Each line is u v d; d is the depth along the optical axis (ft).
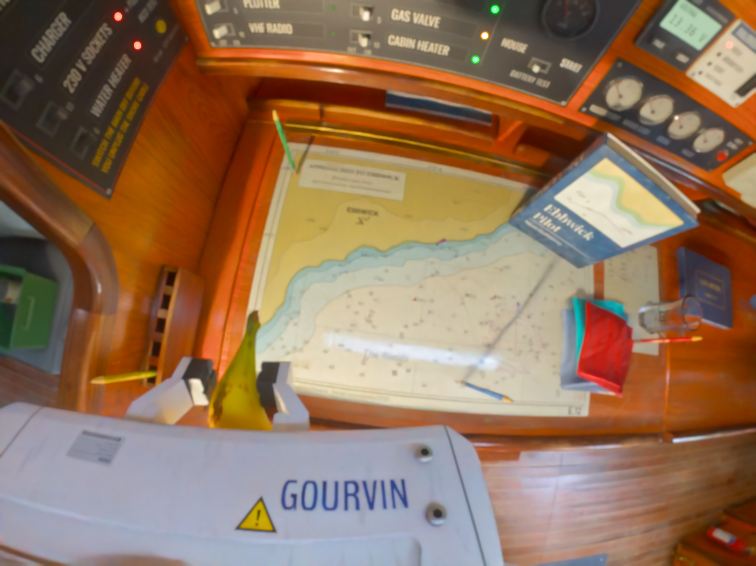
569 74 0.925
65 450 0.229
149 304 1.099
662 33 0.649
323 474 0.278
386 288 1.524
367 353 1.458
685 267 1.689
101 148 0.703
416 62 1.018
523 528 3.826
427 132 1.695
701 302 1.655
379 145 1.675
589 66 0.869
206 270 1.459
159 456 0.259
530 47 0.868
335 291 1.499
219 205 1.528
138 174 0.907
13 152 0.421
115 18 0.581
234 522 0.221
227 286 1.455
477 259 1.596
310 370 1.419
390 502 0.260
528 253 1.633
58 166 0.572
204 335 1.400
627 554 3.807
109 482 0.219
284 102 1.576
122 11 0.593
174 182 1.134
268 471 0.272
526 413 1.467
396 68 1.065
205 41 0.961
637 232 1.117
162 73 0.862
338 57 1.039
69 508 0.184
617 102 0.968
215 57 1.034
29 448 0.215
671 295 1.695
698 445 4.305
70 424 0.257
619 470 4.105
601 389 1.474
